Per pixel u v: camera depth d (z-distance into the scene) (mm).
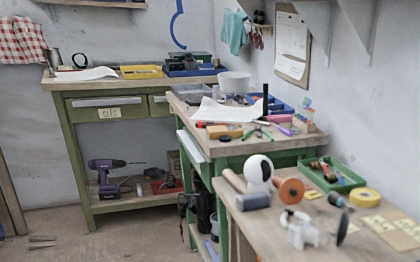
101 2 2288
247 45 2135
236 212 1145
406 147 1133
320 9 1340
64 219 2721
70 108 2172
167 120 2830
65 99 2147
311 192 1247
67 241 2495
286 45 1687
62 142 2679
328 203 1197
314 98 1569
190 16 2564
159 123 2822
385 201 1210
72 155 2309
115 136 2769
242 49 2216
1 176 2382
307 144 1463
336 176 1303
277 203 1194
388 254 973
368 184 1333
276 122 1583
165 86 2289
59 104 2162
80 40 2439
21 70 2423
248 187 1245
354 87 1312
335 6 1334
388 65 1144
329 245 1004
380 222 1095
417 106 1067
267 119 1601
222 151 1366
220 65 2381
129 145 2829
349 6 1123
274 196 1233
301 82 1624
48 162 2713
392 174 1210
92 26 2425
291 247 995
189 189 2223
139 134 2815
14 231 2514
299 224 1091
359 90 1290
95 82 2139
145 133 2825
